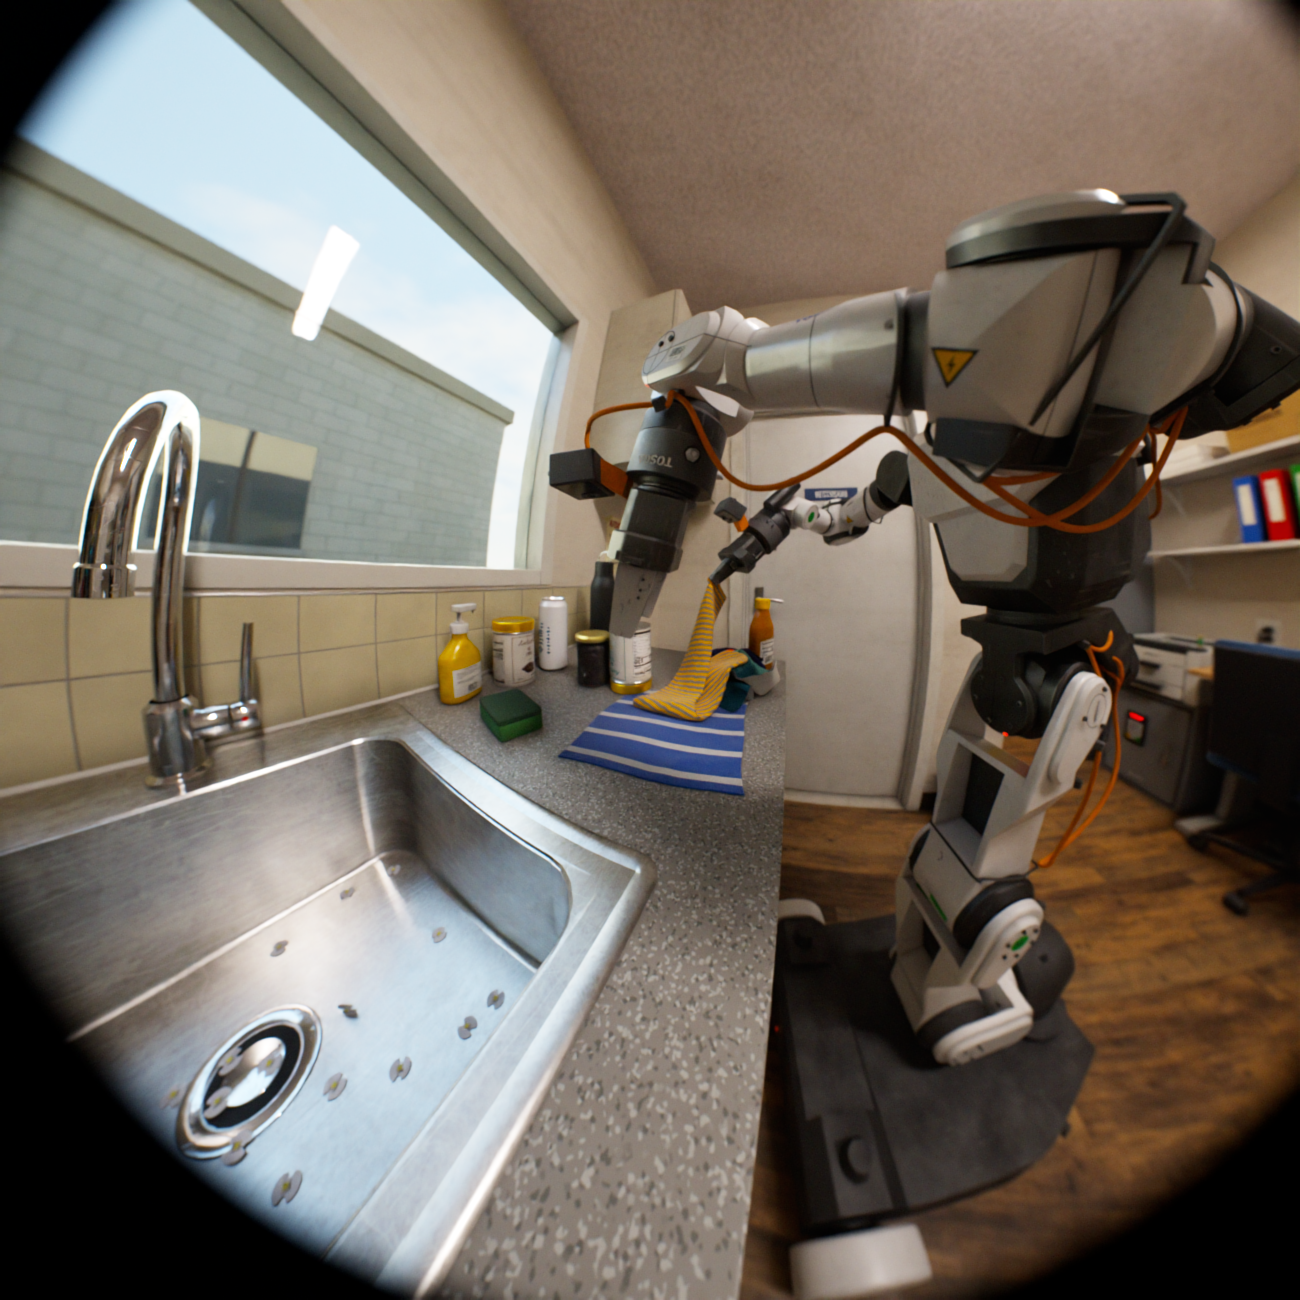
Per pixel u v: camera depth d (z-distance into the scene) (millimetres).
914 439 391
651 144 570
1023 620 246
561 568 725
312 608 219
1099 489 99
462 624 374
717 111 473
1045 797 173
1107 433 71
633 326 822
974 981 132
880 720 1055
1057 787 173
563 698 423
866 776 1037
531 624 483
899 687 1047
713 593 557
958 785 290
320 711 210
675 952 92
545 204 498
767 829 187
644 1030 54
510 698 340
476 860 164
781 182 691
